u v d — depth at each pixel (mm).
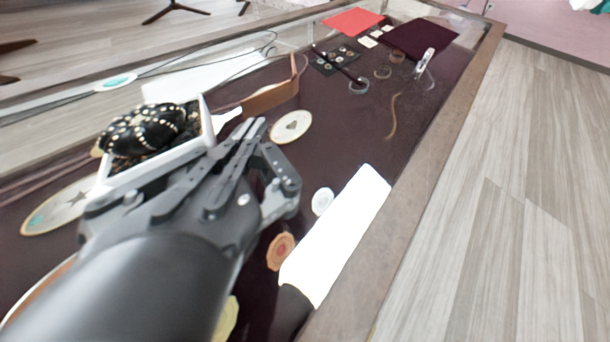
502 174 868
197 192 125
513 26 1999
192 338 69
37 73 1081
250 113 274
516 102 1270
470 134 1028
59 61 1173
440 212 726
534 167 910
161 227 105
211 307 78
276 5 959
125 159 174
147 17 1715
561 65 1731
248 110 267
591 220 753
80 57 1219
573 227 728
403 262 608
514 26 1993
